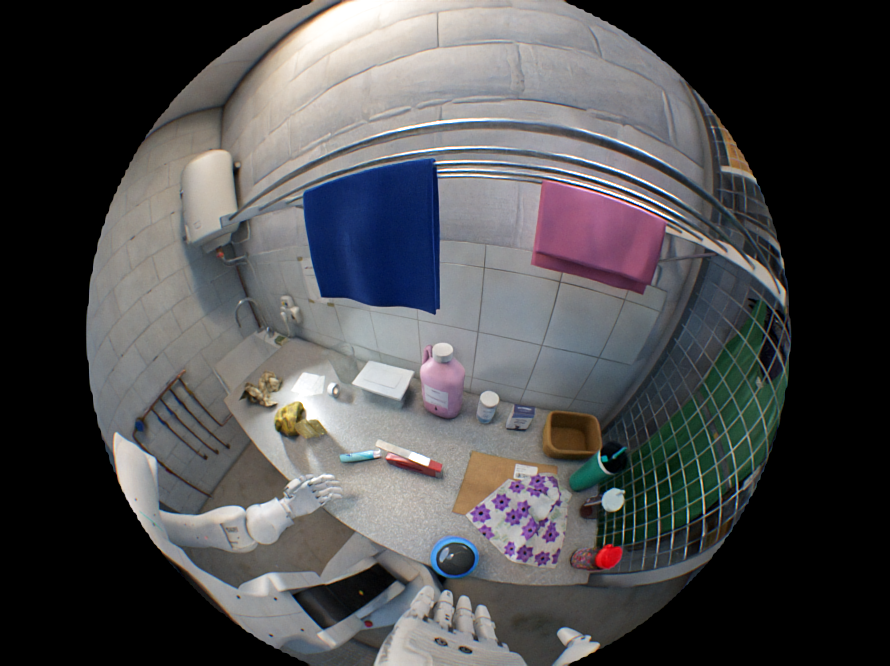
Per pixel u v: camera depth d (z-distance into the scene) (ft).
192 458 2.042
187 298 2.225
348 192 0.901
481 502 1.471
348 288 1.316
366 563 1.390
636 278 0.965
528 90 0.691
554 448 1.625
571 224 1.006
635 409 1.781
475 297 1.860
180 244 1.712
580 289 1.435
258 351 4.258
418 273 1.072
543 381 2.088
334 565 1.582
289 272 2.664
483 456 1.878
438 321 2.161
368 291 1.189
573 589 1.311
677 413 1.130
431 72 0.762
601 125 0.645
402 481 1.677
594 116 0.622
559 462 1.710
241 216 0.799
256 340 4.137
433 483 1.668
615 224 0.870
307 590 0.463
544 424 2.134
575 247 1.072
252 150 1.534
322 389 2.597
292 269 2.596
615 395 1.817
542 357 1.932
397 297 1.203
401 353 2.656
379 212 0.921
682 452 0.836
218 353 3.239
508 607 1.375
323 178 0.674
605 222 0.896
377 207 0.907
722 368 0.598
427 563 1.008
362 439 2.042
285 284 2.879
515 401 2.411
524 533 1.117
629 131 0.549
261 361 4.367
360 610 0.564
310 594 0.440
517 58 0.500
